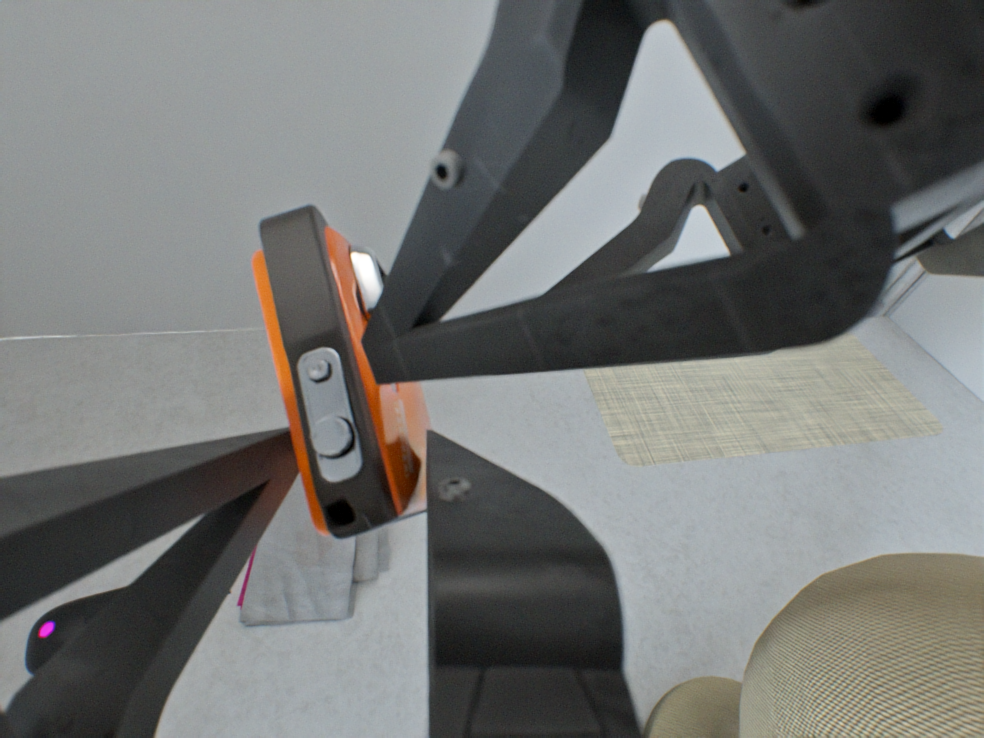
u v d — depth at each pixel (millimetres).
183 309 563
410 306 79
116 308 546
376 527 92
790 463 550
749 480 527
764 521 494
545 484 495
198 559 86
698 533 476
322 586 392
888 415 620
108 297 534
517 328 58
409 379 82
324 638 377
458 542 52
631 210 572
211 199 474
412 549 433
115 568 395
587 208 559
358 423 94
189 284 540
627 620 412
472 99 56
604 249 123
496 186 61
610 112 62
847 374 668
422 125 458
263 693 349
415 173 491
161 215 477
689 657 397
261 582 383
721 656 400
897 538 497
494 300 639
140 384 525
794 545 479
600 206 560
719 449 550
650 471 521
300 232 103
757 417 592
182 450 85
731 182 112
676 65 458
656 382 615
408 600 403
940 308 707
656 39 438
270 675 357
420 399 137
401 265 76
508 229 71
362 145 461
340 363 97
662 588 434
